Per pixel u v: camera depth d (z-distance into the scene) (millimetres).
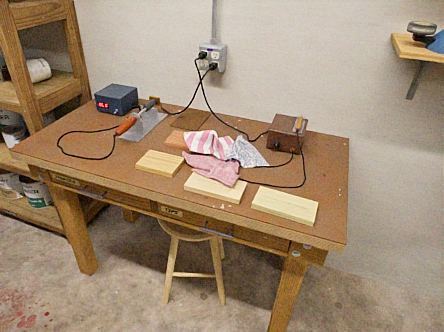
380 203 1395
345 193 993
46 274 1636
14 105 1324
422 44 912
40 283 1591
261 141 1244
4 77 1554
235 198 934
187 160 1093
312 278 1656
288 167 1103
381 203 1393
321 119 1289
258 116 1386
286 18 1133
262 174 1066
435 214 1327
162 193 976
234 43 1251
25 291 1552
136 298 1540
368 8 1025
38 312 1465
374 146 1268
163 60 1406
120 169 1071
